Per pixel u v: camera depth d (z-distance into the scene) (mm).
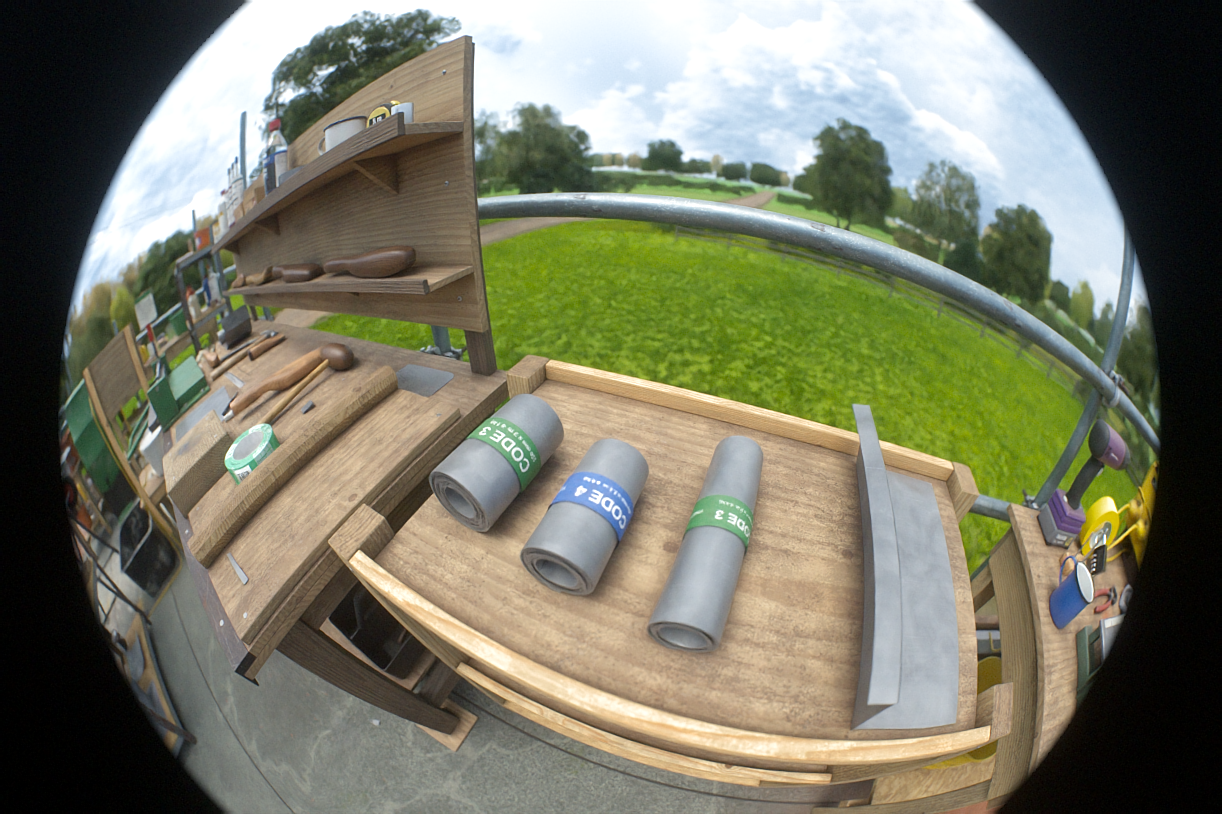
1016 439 5488
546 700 526
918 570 314
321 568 350
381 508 449
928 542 342
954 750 114
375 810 449
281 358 819
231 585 263
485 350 660
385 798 502
